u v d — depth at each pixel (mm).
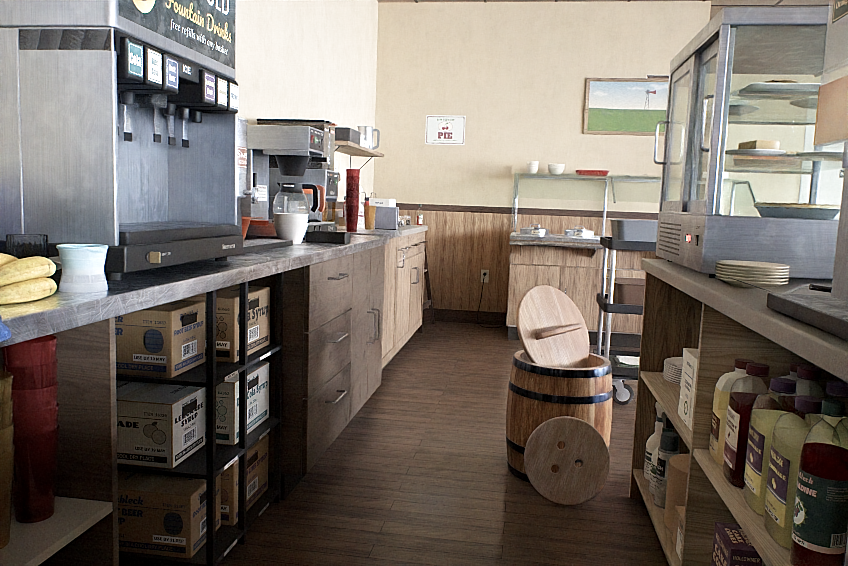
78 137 1352
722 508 1731
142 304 1301
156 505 1952
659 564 2121
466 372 4447
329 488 2587
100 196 1359
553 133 5994
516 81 5992
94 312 1156
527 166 5790
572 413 2602
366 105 5864
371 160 6158
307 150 2929
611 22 5824
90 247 1225
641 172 5921
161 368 1902
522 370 2699
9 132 1373
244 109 3392
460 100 6081
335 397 2785
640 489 2415
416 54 6094
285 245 2537
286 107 3967
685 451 2548
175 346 1912
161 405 1914
